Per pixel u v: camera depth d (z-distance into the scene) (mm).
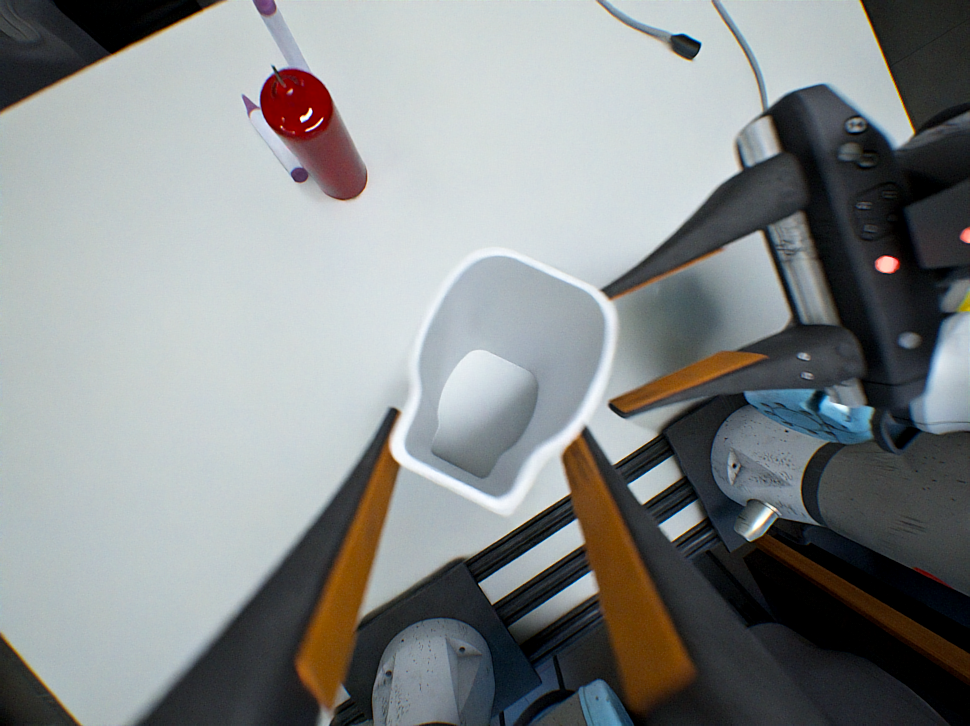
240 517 328
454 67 328
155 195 303
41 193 292
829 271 118
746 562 1230
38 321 298
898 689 595
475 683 289
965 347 132
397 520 346
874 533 230
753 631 796
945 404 137
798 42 370
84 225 298
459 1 325
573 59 341
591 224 353
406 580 351
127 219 302
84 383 305
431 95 327
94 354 305
